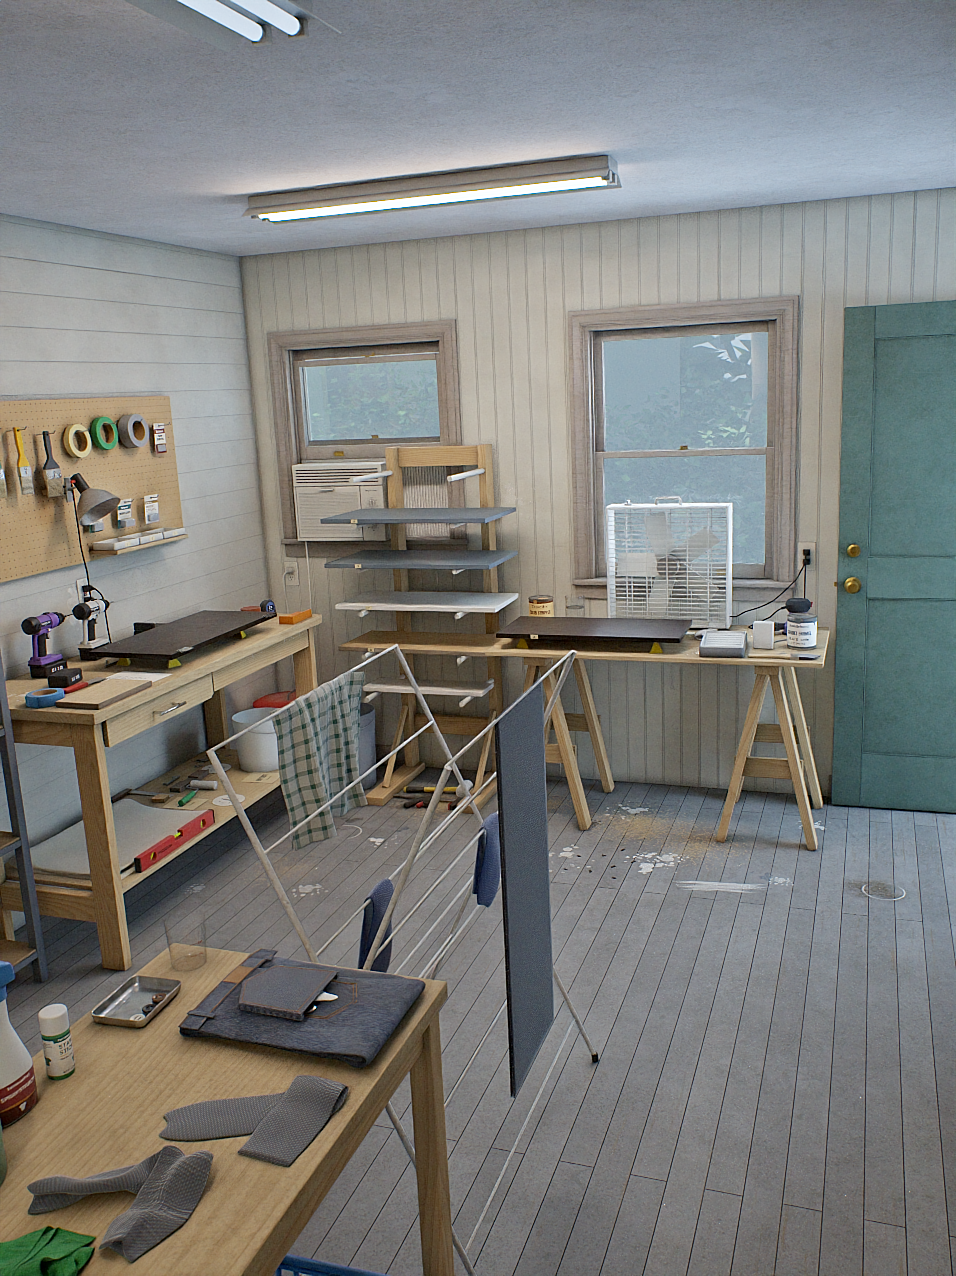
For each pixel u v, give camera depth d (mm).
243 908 3981
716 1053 2993
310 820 2440
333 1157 1492
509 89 2492
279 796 5090
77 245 4091
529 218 4396
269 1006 1754
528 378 4801
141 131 2715
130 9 1879
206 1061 1688
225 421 5061
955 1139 2615
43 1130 1544
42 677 3819
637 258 4539
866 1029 3070
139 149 2904
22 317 3838
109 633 4179
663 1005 3235
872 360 4229
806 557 4578
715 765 4914
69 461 4050
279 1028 1725
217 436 5000
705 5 1995
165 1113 1568
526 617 4713
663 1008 3220
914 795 4548
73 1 1830
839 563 4434
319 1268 1997
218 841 4600
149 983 1911
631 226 4519
